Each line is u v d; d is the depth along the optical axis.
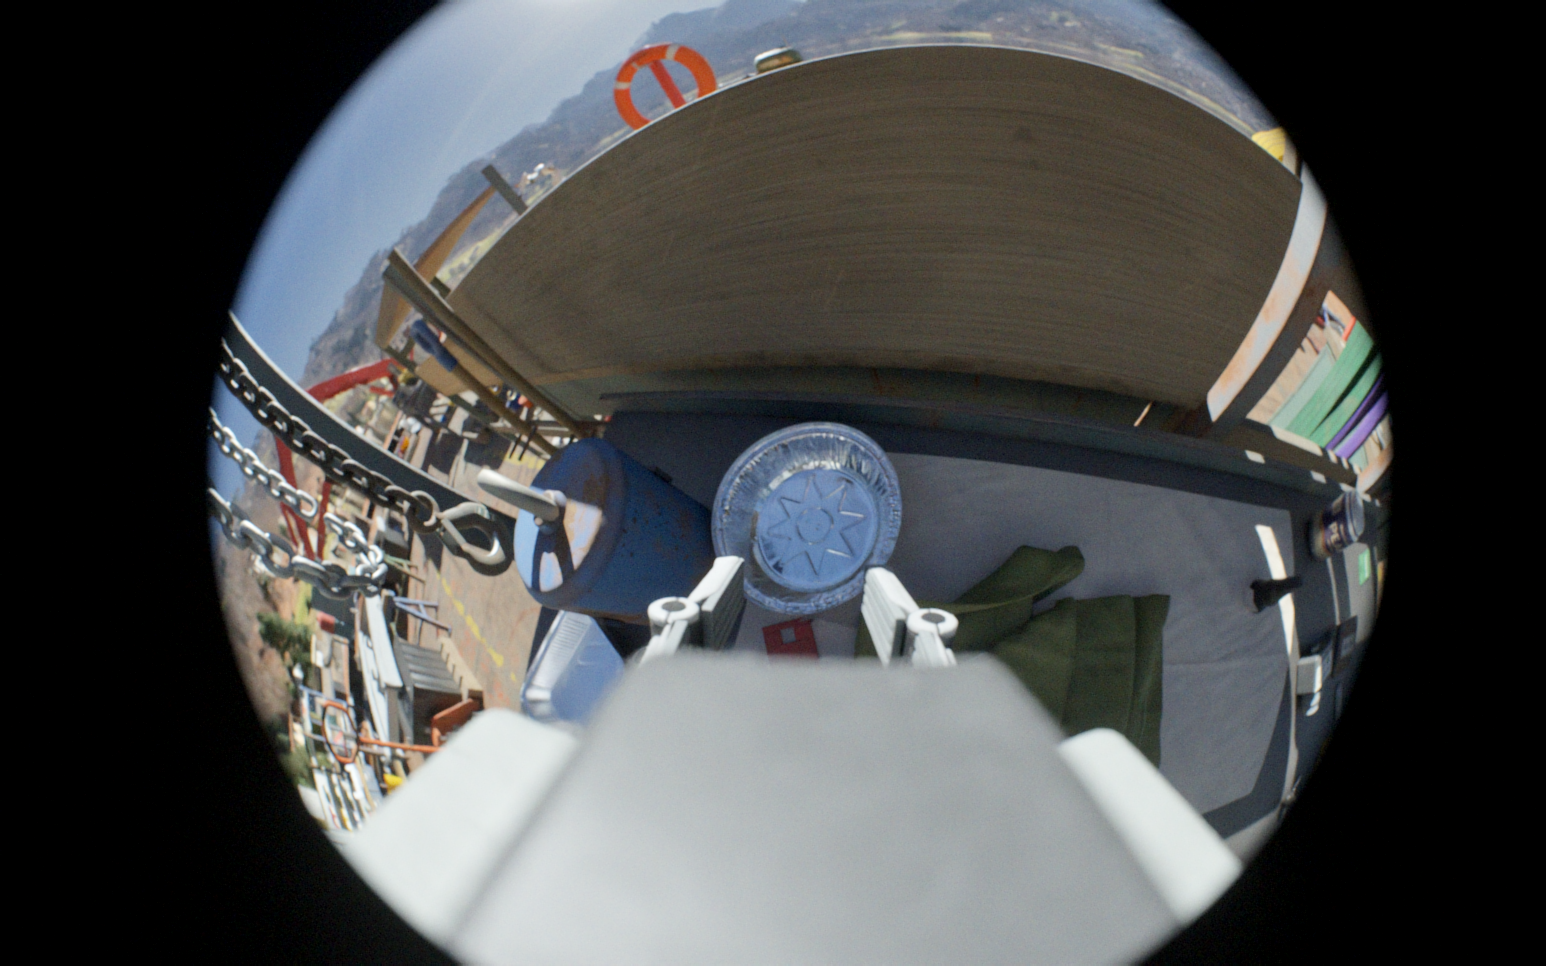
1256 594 0.148
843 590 0.300
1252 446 0.268
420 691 1.074
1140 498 0.265
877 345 0.383
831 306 0.348
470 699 1.381
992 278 0.255
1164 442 0.242
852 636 0.317
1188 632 0.192
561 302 0.424
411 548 2.757
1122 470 0.283
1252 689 0.113
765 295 0.355
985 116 0.133
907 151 0.178
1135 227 0.146
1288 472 0.144
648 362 0.538
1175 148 0.070
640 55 0.925
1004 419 0.318
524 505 0.209
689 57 0.981
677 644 0.092
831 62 0.126
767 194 0.240
